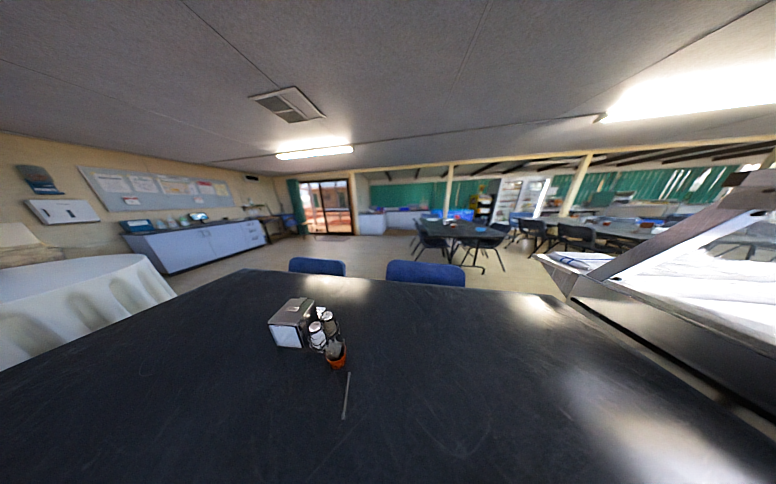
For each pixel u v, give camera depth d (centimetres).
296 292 75.4
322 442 28.1
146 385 38.1
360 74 92.4
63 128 141.2
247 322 57.3
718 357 33.2
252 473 25.1
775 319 35.8
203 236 248.5
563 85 107.8
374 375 38.5
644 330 43.4
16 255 132.1
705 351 34.6
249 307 65.6
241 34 68.4
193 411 33.0
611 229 179.7
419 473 24.6
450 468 24.9
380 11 61.8
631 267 46.6
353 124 152.5
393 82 99.6
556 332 48.7
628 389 34.1
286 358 43.5
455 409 31.9
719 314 37.9
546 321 53.1
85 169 178.1
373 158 279.6
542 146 243.5
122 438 29.4
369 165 334.7
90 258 134.0
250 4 58.3
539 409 31.4
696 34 75.4
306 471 25.1
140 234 190.5
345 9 60.8
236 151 217.8
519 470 24.5
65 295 85.7
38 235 156.6
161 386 37.8
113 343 50.3
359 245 341.5
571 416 30.3
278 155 231.9
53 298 82.3
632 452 25.9
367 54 79.8
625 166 383.3
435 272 88.2
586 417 30.1
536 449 26.5
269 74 90.1
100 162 187.3
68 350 48.4
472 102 123.6
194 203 271.0
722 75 103.5
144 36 67.8
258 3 58.0
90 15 59.9
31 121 128.5
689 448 26.1
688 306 38.7
